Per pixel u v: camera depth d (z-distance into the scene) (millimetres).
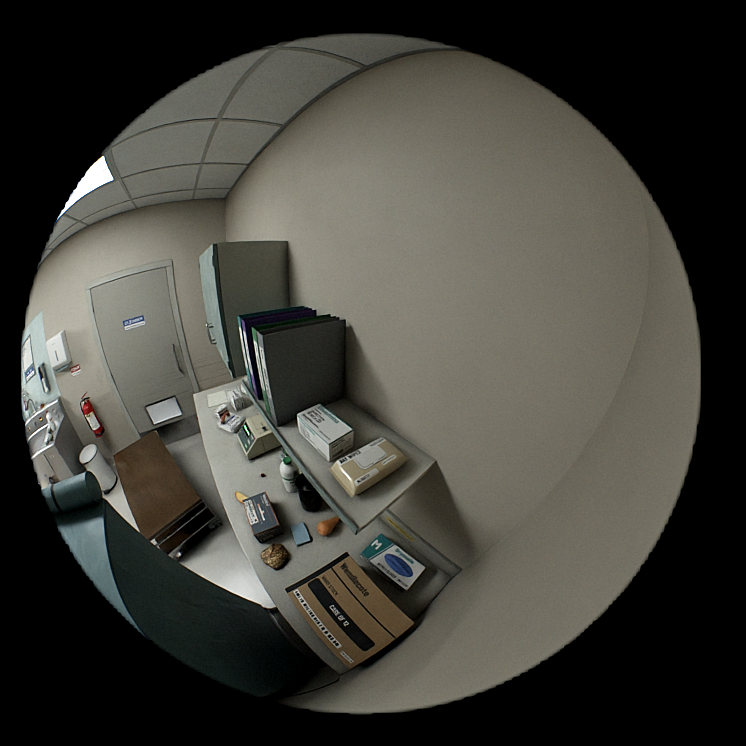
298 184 717
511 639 87
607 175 109
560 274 268
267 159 852
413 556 765
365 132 422
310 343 662
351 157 493
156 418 1964
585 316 255
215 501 1672
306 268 836
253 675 155
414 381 591
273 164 819
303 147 622
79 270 834
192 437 2336
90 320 1121
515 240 307
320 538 827
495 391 425
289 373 649
